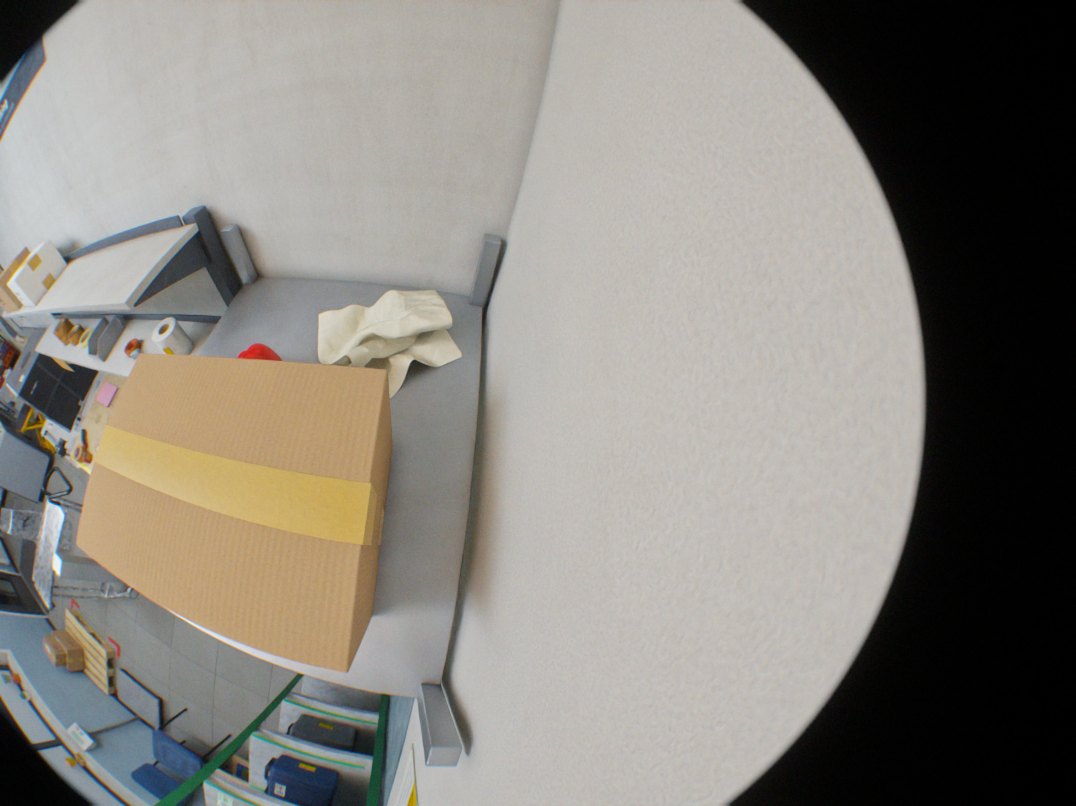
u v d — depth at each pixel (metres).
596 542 0.124
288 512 0.205
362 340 0.493
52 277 0.415
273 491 0.212
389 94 0.277
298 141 0.351
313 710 0.857
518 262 0.378
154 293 0.408
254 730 0.514
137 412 0.238
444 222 0.475
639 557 0.089
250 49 0.181
